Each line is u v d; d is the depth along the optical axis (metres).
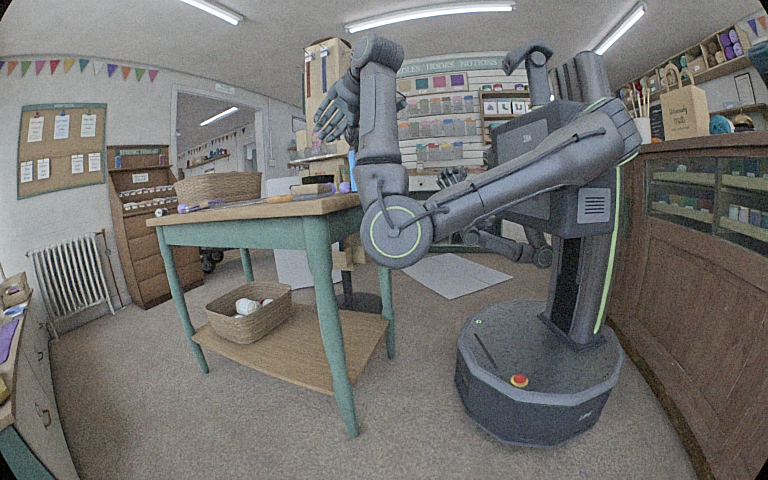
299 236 0.541
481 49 2.314
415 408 0.771
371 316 1.046
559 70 0.559
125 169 1.435
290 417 0.729
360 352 0.802
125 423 0.472
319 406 0.792
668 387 0.404
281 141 3.718
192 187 0.766
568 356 0.576
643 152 0.637
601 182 0.421
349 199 0.567
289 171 3.964
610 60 1.852
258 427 0.663
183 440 0.521
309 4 1.449
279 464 0.530
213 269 2.393
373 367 1.015
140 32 0.979
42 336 0.484
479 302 1.518
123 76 1.233
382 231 0.342
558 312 0.703
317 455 0.580
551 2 1.248
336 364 0.582
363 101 0.384
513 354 0.646
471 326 0.830
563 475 0.387
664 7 0.610
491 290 1.666
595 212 0.433
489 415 0.572
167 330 1.217
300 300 1.727
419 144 2.749
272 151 3.536
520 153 0.576
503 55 2.302
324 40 1.136
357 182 0.375
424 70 2.598
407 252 0.338
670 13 0.620
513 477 0.440
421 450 0.594
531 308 0.885
